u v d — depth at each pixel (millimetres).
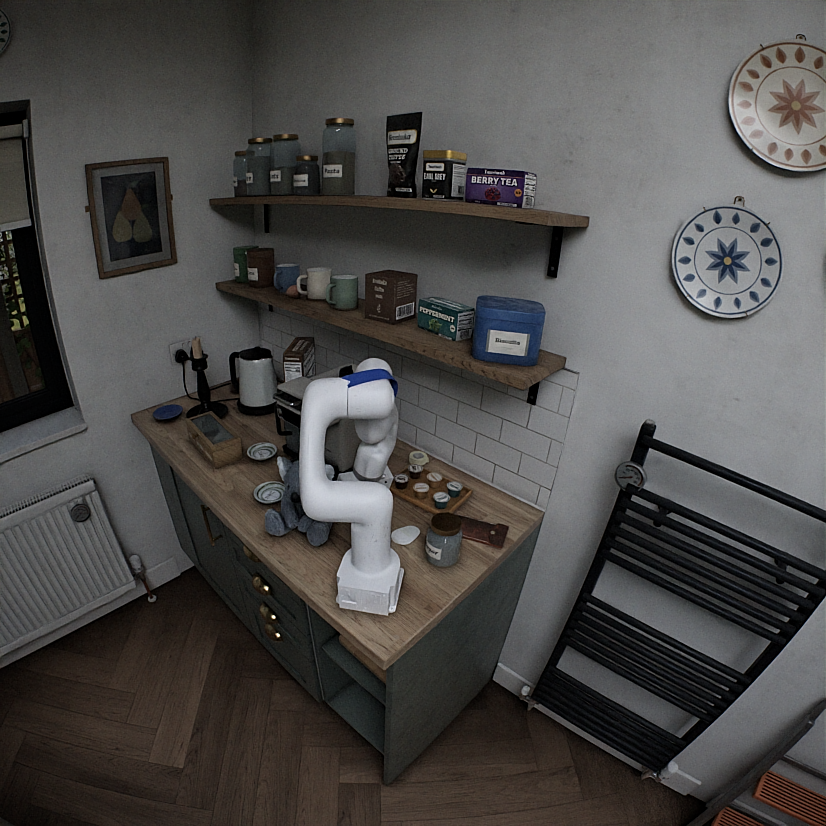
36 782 1047
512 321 924
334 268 1496
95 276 1346
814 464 713
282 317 1794
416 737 1242
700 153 679
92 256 1311
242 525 1134
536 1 738
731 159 644
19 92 898
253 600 1438
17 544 1313
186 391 1766
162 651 1668
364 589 883
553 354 1047
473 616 1120
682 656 958
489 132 957
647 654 1021
